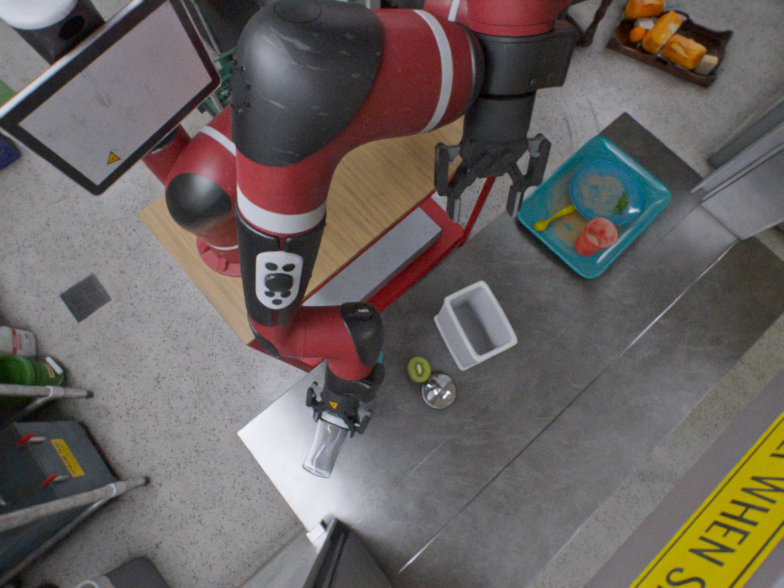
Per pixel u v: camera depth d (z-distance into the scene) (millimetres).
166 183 669
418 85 339
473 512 881
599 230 996
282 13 280
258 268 448
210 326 1903
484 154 481
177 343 1881
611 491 895
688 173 1100
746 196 968
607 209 1062
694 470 183
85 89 480
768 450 161
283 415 927
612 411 939
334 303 1679
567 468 906
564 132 2196
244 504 1712
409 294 1004
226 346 1880
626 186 1080
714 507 157
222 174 625
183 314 1916
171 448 1765
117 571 1471
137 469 1741
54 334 1884
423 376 917
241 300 955
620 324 991
